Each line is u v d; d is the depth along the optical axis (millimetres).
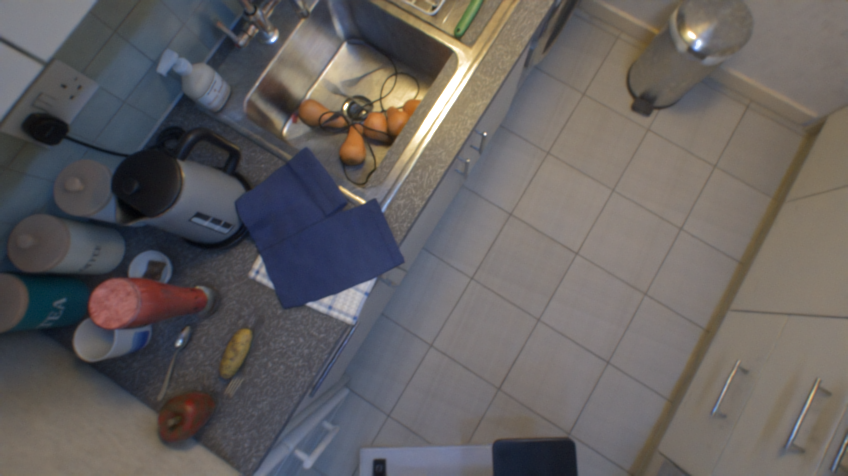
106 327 613
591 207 1791
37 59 649
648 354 1695
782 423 1100
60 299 790
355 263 852
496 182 1816
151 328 847
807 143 1813
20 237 712
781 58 1611
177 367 834
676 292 1730
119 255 858
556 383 1683
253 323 845
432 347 1715
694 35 1426
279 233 856
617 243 1766
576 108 1861
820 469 948
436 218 1518
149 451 721
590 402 1670
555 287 1742
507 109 1642
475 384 1689
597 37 1912
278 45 936
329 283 846
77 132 766
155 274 844
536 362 1697
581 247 1767
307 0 952
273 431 812
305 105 1024
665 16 1731
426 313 1735
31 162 724
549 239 1774
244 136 904
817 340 1143
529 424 1662
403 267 1442
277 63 945
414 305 1741
